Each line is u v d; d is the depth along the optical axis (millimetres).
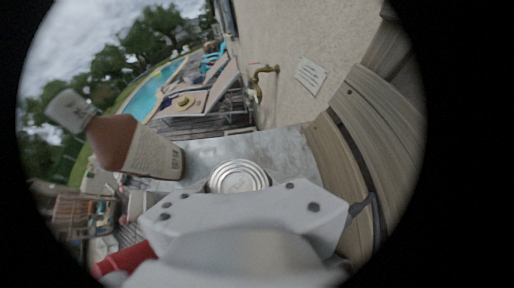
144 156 106
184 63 4471
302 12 98
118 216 532
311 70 173
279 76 377
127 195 808
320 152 124
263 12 248
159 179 130
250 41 590
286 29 192
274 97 499
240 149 213
